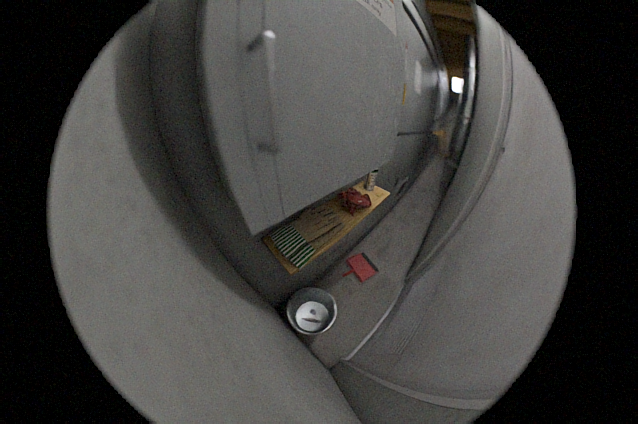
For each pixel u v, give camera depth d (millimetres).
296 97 137
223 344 83
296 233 455
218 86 82
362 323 824
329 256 1004
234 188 149
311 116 165
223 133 111
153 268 59
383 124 289
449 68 1273
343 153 246
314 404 87
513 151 142
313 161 209
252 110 117
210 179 276
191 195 259
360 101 204
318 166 222
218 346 74
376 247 1344
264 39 56
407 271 1105
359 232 1212
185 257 126
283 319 854
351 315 880
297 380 138
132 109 51
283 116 142
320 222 489
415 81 663
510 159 164
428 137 1810
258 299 504
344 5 67
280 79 113
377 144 314
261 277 587
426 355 177
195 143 216
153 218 86
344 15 82
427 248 936
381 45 148
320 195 262
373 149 312
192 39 81
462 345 104
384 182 1055
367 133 264
